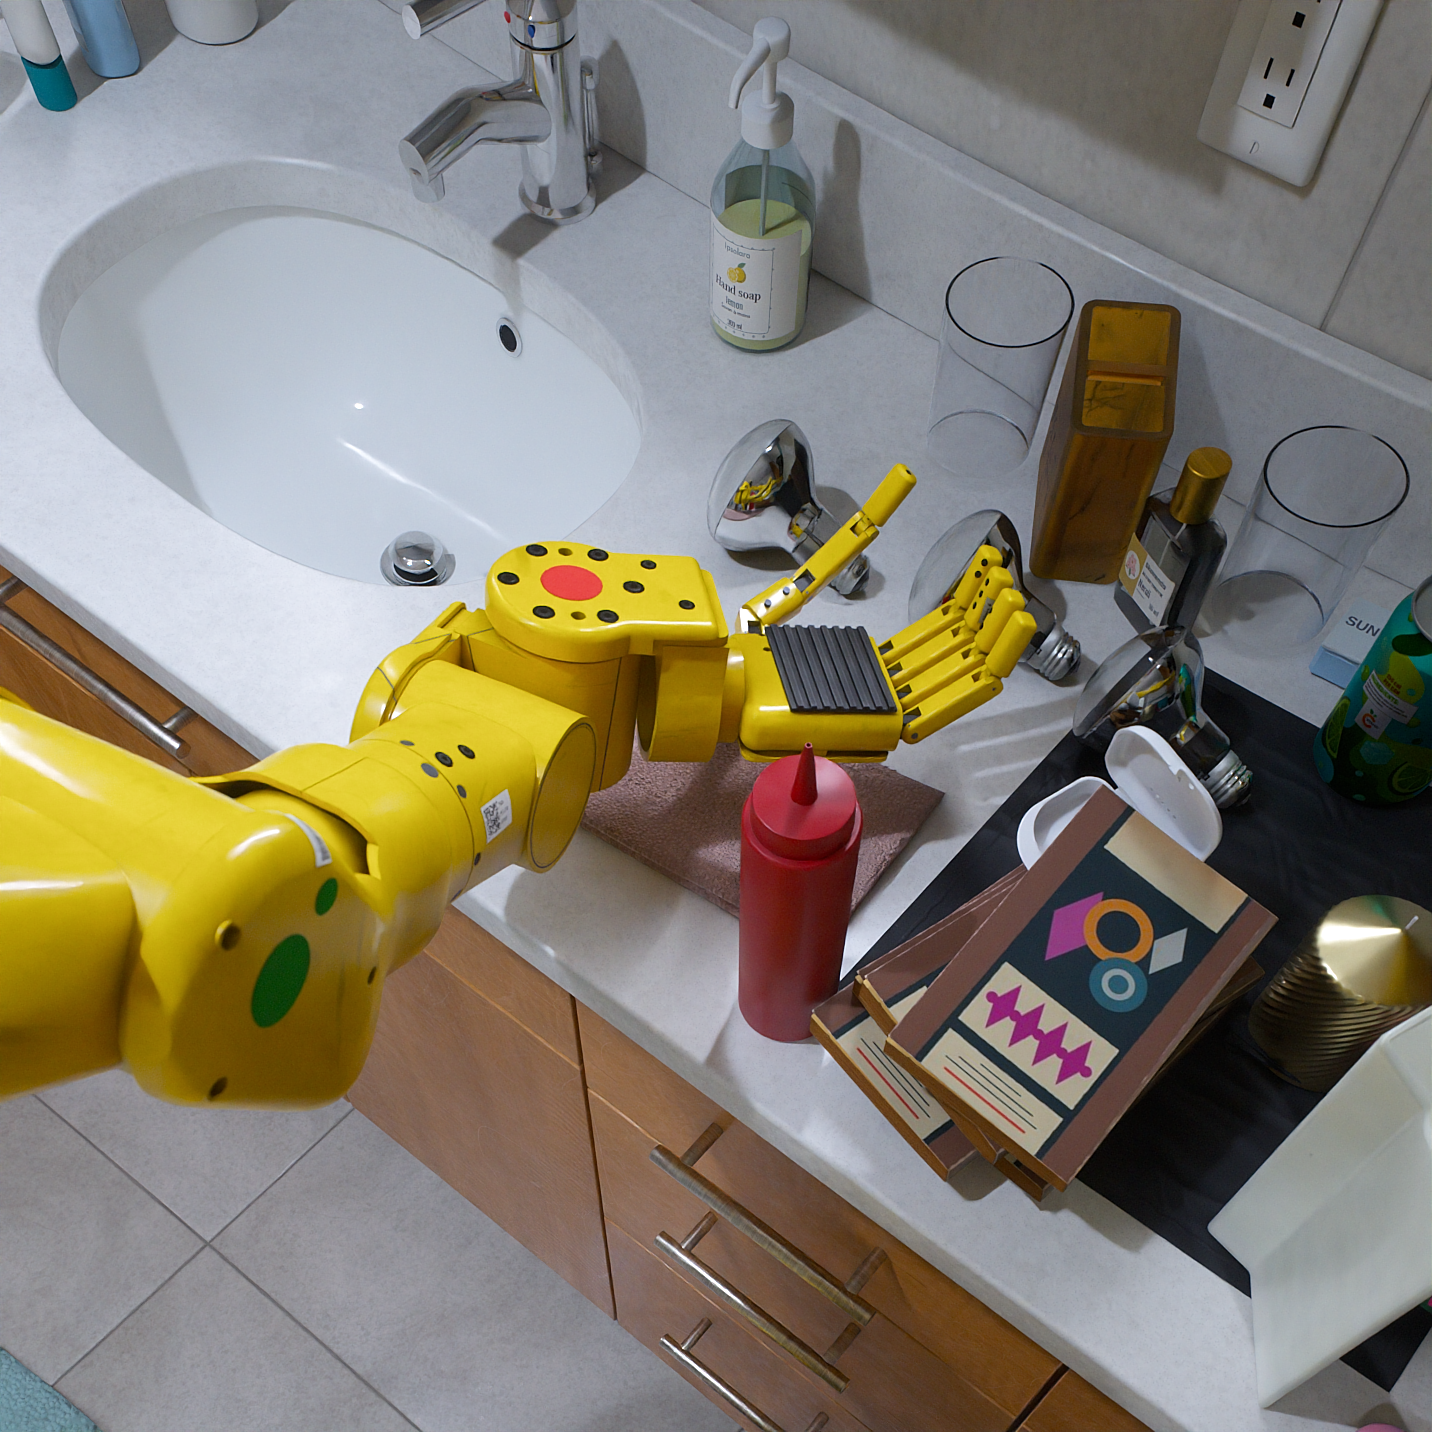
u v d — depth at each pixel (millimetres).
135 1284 1603
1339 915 705
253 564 913
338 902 439
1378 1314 569
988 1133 673
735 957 792
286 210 1114
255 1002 414
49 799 394
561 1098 1056
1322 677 880
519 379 1127
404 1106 1420
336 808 521
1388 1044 550
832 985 733
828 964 706
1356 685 799
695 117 1025
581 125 1021
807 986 715
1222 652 893
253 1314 1589
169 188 1072
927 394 991
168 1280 1607
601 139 1093
